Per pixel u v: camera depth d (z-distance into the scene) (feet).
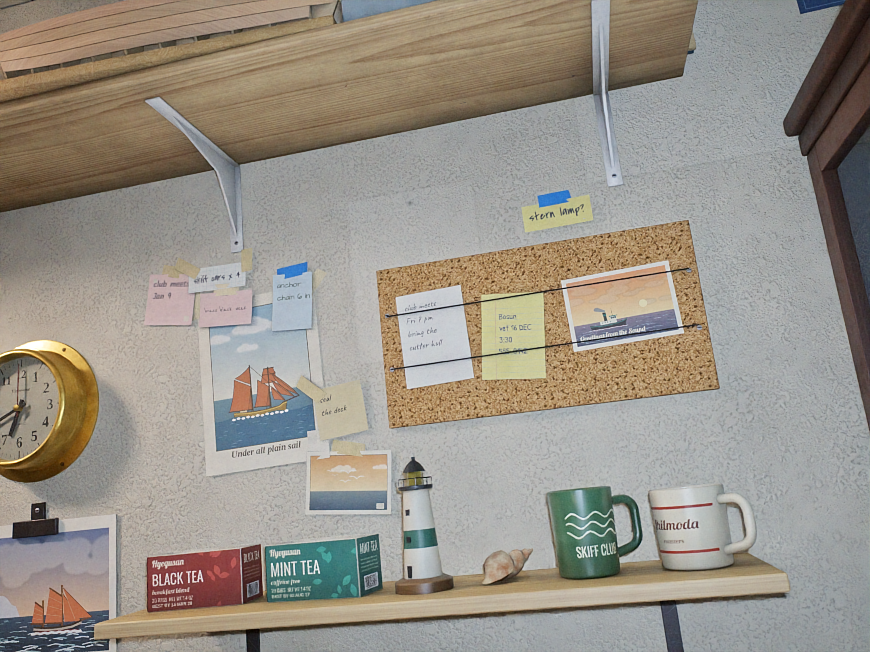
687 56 3.519
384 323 3.550
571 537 2.768
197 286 3.832
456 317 3.476
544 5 2.866
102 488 3.739
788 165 3.316
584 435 3.276
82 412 3.811
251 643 3.402
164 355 3.812
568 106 3.600
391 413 3.454
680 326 3.237
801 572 2.984
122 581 3.615
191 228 3.928
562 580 2.772
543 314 3.387
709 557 2.653
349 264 3.687
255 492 3.557
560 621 3.145
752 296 3.238
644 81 3.503
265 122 3.522
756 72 3.431
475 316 3.459
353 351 3.591
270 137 3.670
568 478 3.254
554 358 3.339
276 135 3.656
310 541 3.222
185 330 3.815
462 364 3.424
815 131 3.043
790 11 3.454
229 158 3.823
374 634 3.303
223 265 3.825
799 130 3.215
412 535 2.890
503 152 3.627
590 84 3.480
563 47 3.159
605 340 3.302
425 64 3.180
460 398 3.397
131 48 3.295
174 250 3.924
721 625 3.009
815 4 3.428
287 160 3.883
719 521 2.693
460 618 3.236
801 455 3.070
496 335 3.416
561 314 3.372
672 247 3.323
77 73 3.112
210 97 3.263
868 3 2.345
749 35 3.474
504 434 3.353
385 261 3.648
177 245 3.926
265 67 3.083
